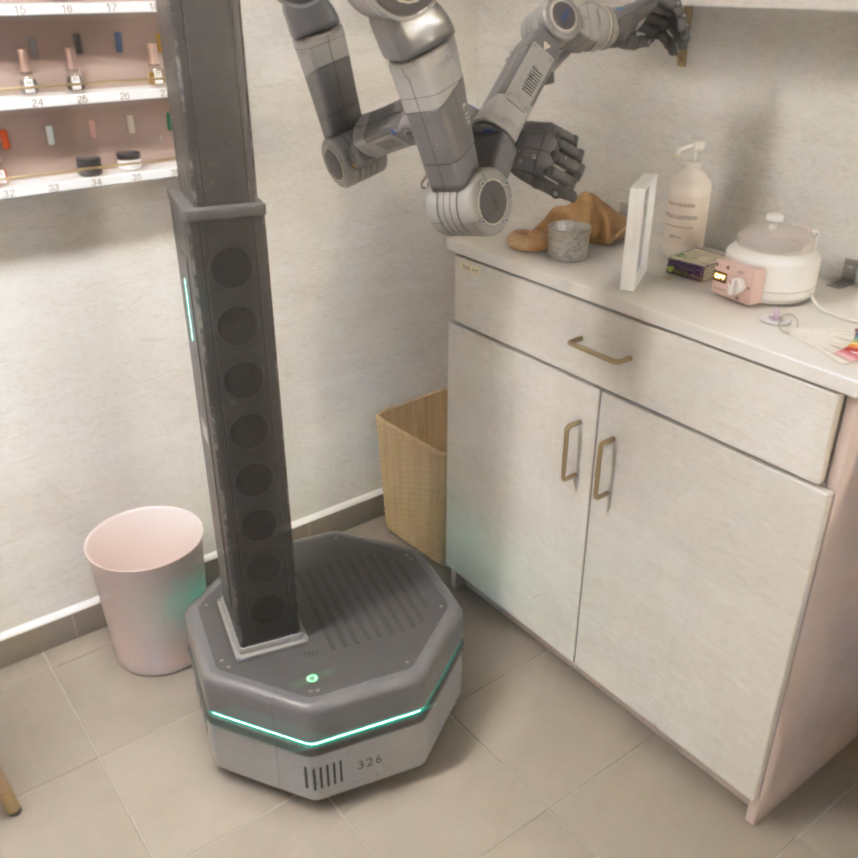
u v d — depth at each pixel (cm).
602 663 172.1
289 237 193.5
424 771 164.6
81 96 150.7
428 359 231.9
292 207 191.2
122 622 179.4
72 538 188.6
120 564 192.4
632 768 165.2
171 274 180.2
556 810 157.0
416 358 229.2
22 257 161.6
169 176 164.9
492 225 118.8
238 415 135.8
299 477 220.2
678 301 140.4
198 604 169.0
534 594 184.0
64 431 178.7
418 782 162.4
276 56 176.6
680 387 137.3
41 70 151.2
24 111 151.9
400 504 226.1
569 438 161.4
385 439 220.7
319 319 206.3
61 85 148.3
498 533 188.3
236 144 120.0
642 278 150.8
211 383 131.8
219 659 155.4
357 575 176.8
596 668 174.1
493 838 151.9
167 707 178.9
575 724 174.8
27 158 154.9
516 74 120.8
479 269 168.7
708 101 160.8
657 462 145.5
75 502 185.9
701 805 157.9
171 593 177.6
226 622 163.2
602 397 151.6
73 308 170.7
